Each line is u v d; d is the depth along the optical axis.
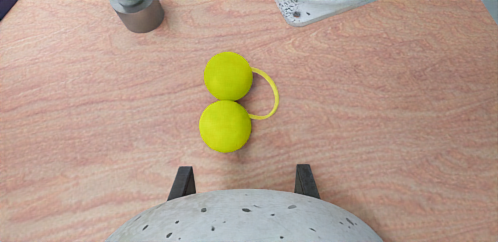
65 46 0.189
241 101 0.174
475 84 0.178
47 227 0.148
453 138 0.165
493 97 0.175
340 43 0.189
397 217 0.150
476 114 0.171
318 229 0.050
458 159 0.161
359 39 0.190
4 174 0.158
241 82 0.152
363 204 0.152
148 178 0.157
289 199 0.057
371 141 0.165
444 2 0.202
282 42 0.190
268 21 0.196
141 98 0.175
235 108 0.143
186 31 0.193
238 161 0.161
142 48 0.188
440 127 0.168
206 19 0.197
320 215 0.055
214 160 0.161
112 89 0.177
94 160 0.161
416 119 0.170
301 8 0.193
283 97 0.175
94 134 0.167
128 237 0.053
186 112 0.172
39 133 0.167
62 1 0.203
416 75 0.180
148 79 0.180
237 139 0.142
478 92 0.176
